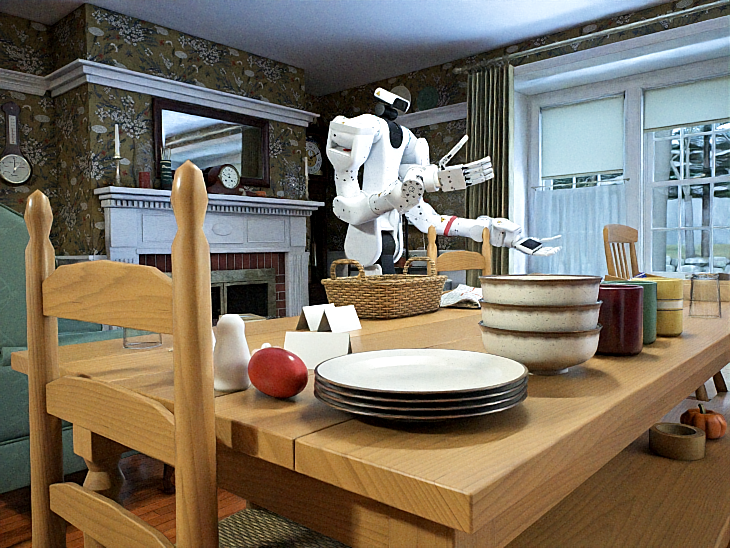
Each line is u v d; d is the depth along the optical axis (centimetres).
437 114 450.2
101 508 62.1
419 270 438.7
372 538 53.1
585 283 66.9
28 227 70.3
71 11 345.3
